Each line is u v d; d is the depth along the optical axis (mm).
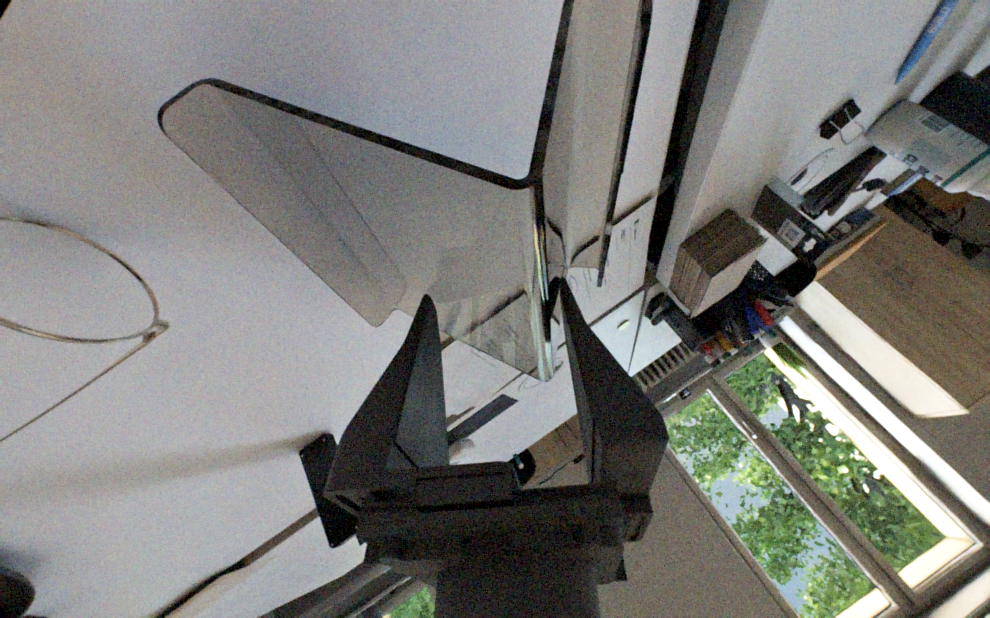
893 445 2875
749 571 2595
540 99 201
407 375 142
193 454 281
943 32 365
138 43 109
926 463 2741
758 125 305
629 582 2705
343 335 267
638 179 321
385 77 151
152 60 113
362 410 134
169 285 170
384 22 137
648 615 2620
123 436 228
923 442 2653
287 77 134
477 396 521
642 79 231
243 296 196
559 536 113
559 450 2690
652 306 636
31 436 192
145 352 190
